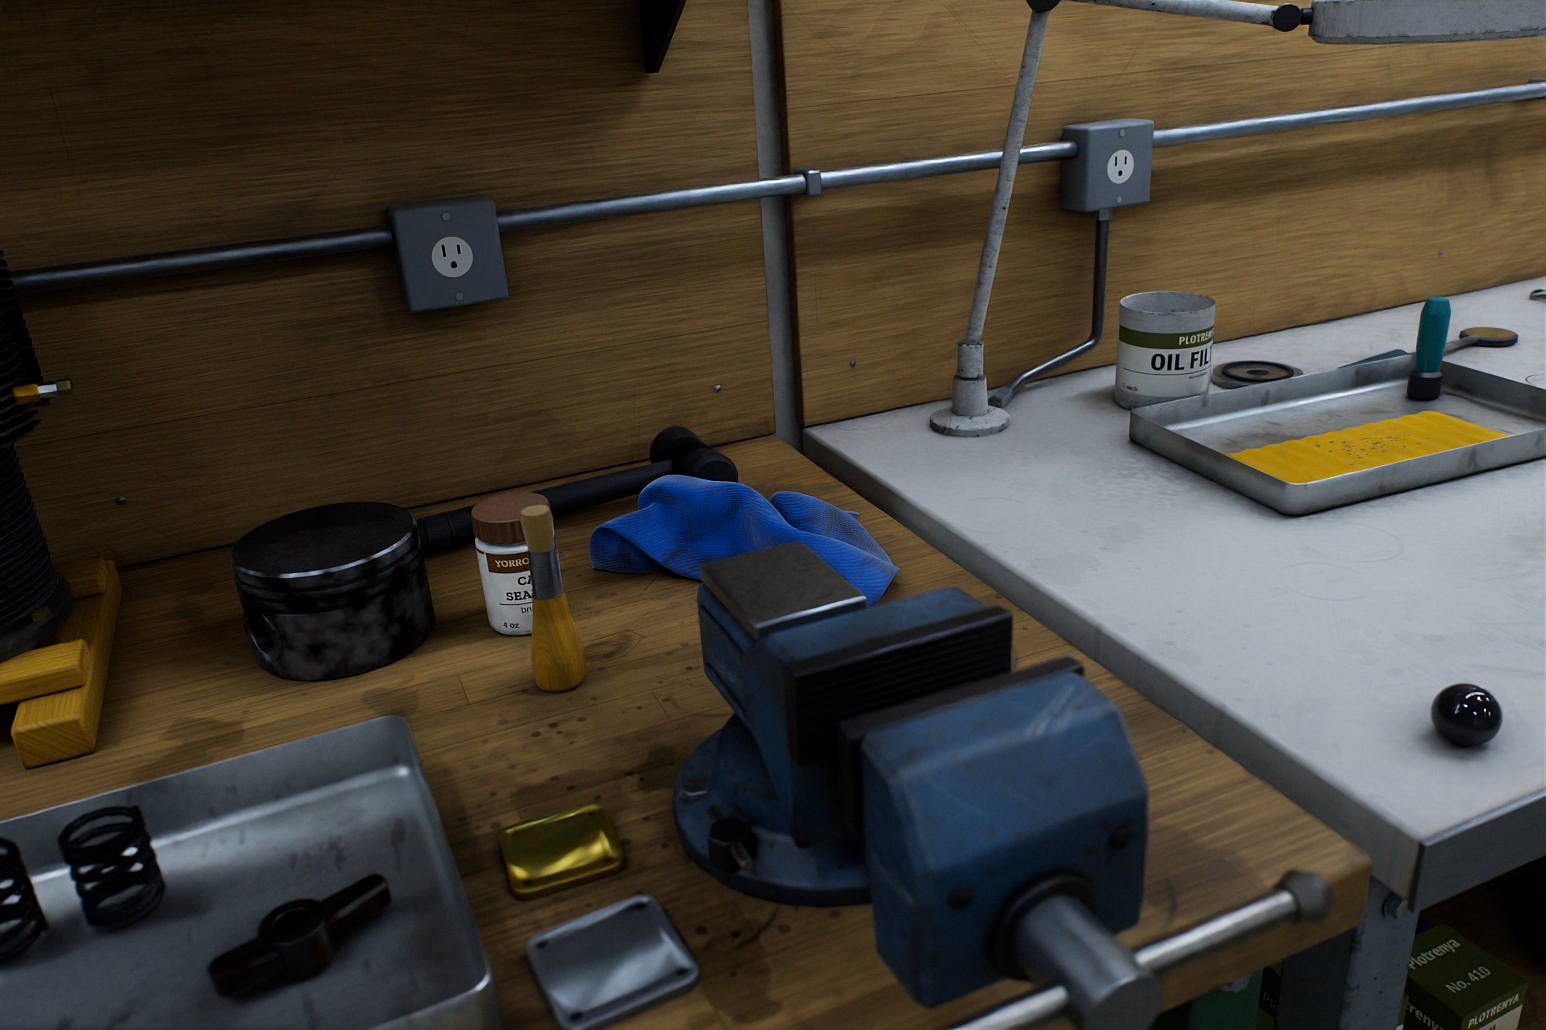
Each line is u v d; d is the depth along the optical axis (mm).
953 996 454
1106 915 474
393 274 1015
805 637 530
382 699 785
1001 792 443
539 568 750
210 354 979
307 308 997
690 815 627
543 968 545
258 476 1028
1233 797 636
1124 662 798
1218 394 1161
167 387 975
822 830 558
